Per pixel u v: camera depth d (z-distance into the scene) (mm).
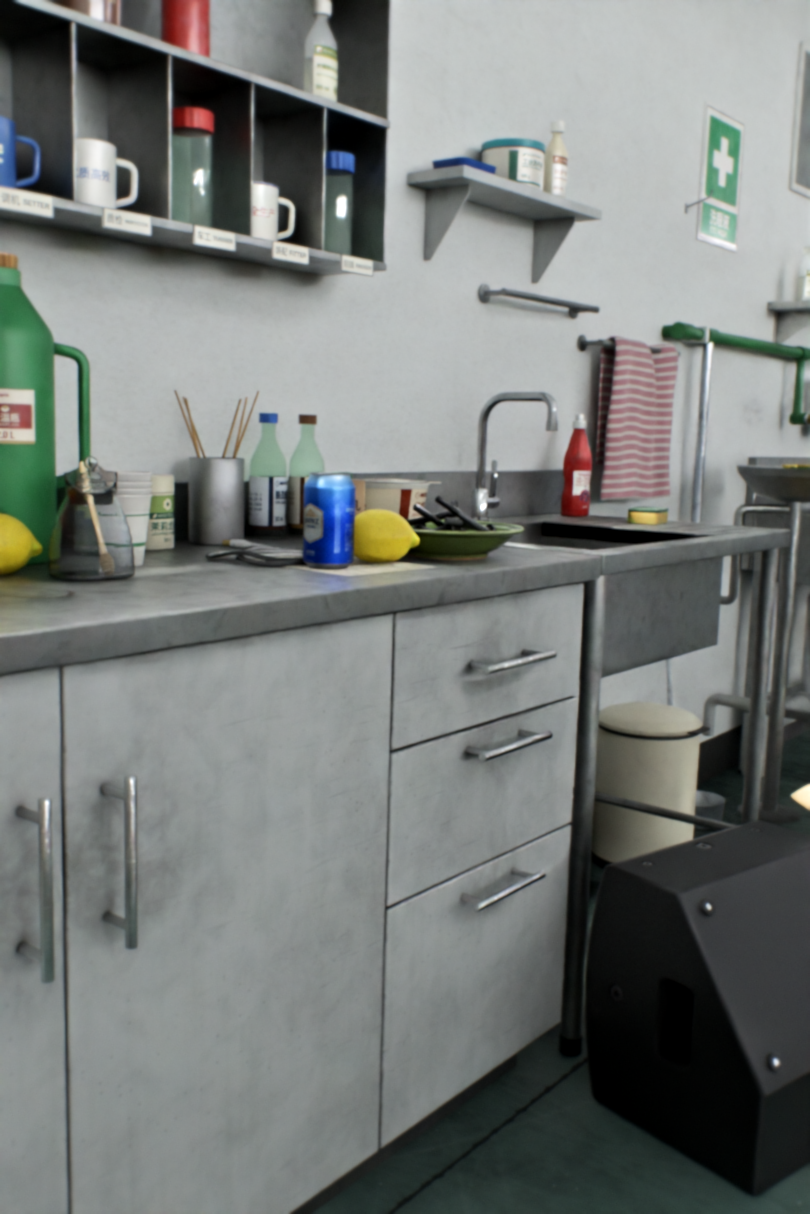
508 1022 1775
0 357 1417
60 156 1497
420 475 2299
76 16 1456
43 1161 1123
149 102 1608
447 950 1622
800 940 1780
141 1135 1217
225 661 1231
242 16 1835
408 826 1518
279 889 1339
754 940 1727
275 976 1351
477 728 1617
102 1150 1179
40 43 1500
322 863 1392
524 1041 1820
